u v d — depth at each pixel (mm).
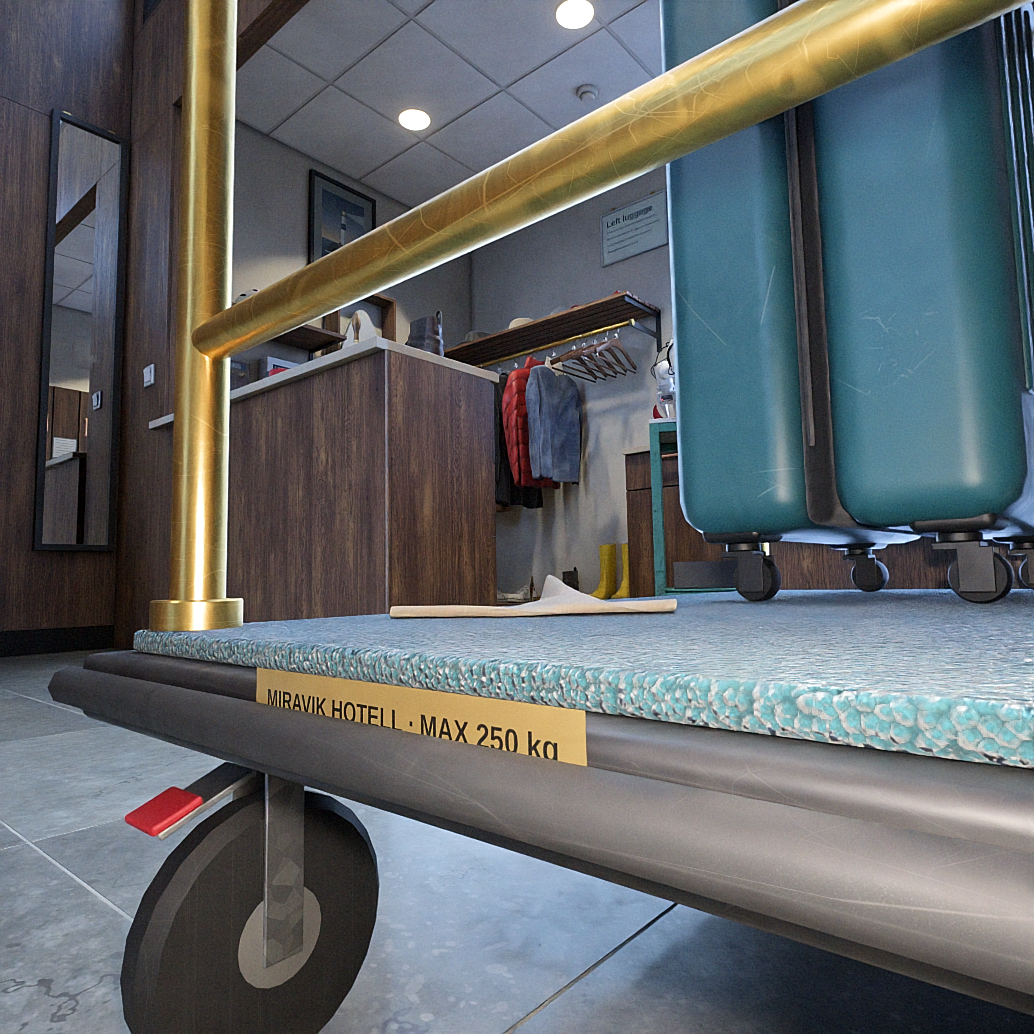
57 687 391
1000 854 116
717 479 640
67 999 462
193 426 419
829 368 591
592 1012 437
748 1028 419
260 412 2288
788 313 614
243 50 2673
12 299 2862
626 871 154
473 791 182
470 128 3789
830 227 586
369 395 1912
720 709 175
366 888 435
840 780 139
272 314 369
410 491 1910
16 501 2821
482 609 466
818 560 1148
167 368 2872
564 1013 437
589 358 3959
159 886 358
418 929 545
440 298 4742
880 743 152
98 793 919
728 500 633
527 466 3971
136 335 3083
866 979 467
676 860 143
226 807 393
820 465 582
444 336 4745
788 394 607
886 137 555
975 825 123
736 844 137
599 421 4201
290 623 449
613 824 154
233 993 368
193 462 417
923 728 146
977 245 514
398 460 1886
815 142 609
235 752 265
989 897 111
